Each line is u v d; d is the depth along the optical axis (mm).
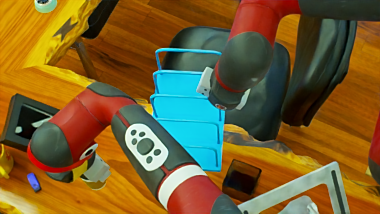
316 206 1616
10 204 1678
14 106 1630
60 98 1809
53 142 1177
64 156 1188
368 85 2643
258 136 2074
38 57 1871
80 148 1208
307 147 2535
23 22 1926
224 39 2235
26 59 1869
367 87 2640
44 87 1826
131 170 1706
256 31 1166
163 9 2849
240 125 2088
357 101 2614
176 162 1035
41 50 1881
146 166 1057
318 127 2571
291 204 1640
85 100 1191
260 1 1188
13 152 1742
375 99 2614
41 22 1924
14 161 1731
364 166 2491
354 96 2624
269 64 1168
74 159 1223
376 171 1305
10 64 1864
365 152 2516
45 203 1675
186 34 2258
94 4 1974
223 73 1198
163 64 2241
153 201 1666
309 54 1731
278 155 1707
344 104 2610
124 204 1665
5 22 1929
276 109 2114
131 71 2718
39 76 1843
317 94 1696
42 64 1860
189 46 2226
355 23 1721
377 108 2596
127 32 2804
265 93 2137
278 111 2116
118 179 1696
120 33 2803
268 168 1693
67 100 1805
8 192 1693
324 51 1677
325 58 1670
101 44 2782
